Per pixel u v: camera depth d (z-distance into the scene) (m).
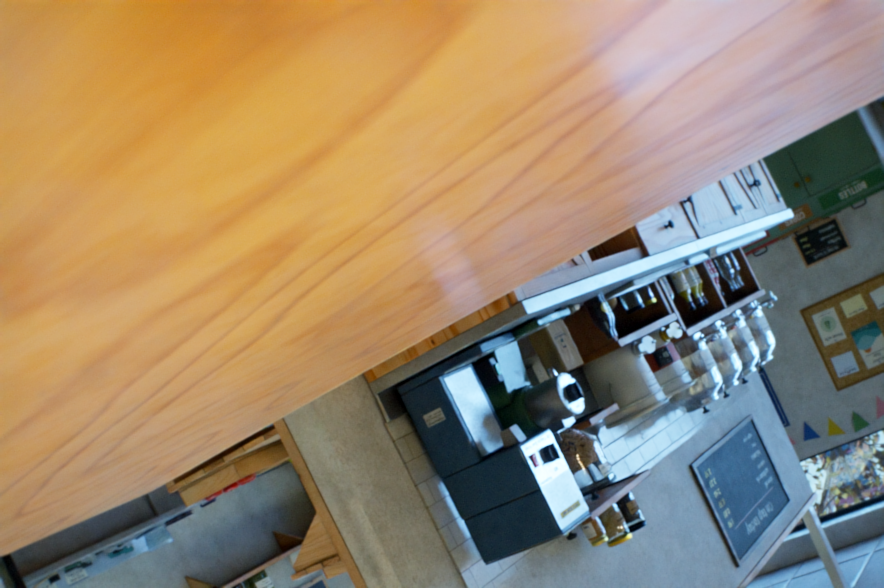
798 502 5.785
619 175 0.551
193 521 6.234
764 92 0.495
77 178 0.204
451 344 3.237
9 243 0.219
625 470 4.458
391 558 3.259
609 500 3.878
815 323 7.327
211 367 0.533
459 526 3.530
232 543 6.398
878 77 0.627
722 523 4.972
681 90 0.403
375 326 0.704
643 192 0.670
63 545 4.788
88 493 0.862
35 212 0.210
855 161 6.447
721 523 4.944
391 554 3.265
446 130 0.305
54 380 0.376
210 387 0.604
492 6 0.221
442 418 3.344
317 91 0.223
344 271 0.452
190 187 0.245
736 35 0.350
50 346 0.325
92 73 0.163
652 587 4.335
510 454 3.263
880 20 0.438
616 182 0.571
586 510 3.398
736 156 0.707
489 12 0.224
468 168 0.369
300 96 0.221
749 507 5.255
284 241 0.346
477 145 0.342
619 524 3.993
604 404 4.270
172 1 0.153
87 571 5.541
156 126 0.199
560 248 0.771
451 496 3.410
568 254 0.843
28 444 0.481
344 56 0.211
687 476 4.891
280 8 0.174
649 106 0.406
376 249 0.438
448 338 3.231
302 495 6.966
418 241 0.466
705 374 4.722
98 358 0.378
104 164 0.204
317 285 0.454
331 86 0.224
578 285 3.373
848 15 0.398
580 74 0.312
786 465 5.830
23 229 0.215
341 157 0.282
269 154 0.250
